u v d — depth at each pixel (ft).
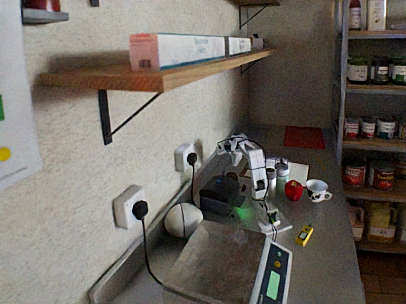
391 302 3.799
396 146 4.321
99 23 1.831
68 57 1.583
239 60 2.260
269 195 3.218
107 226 1.911
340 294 1.788
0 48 1.012
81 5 1.666
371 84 4.491
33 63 1.353
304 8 5.904
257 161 2.869
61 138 1.537
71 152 1.609
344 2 4.282
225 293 1.642
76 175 1.644
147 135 2.450
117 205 1.957
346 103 5.894
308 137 5.204
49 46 1.449
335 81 5.477
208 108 3.993
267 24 6.284
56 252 1.450
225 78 4.780
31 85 1.344
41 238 1.359
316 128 5.725
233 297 1.607
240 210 2.976
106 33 1.904
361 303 1.667
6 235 1.154
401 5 5.136
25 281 1.211
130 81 1.127
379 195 4.549
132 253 2.083
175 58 1.362
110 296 1.782
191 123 3.413
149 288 1.948
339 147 4.698
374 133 4.916
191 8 3.312
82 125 1.700
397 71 4.278
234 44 2.428
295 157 4.415
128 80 1.131
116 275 1.871
